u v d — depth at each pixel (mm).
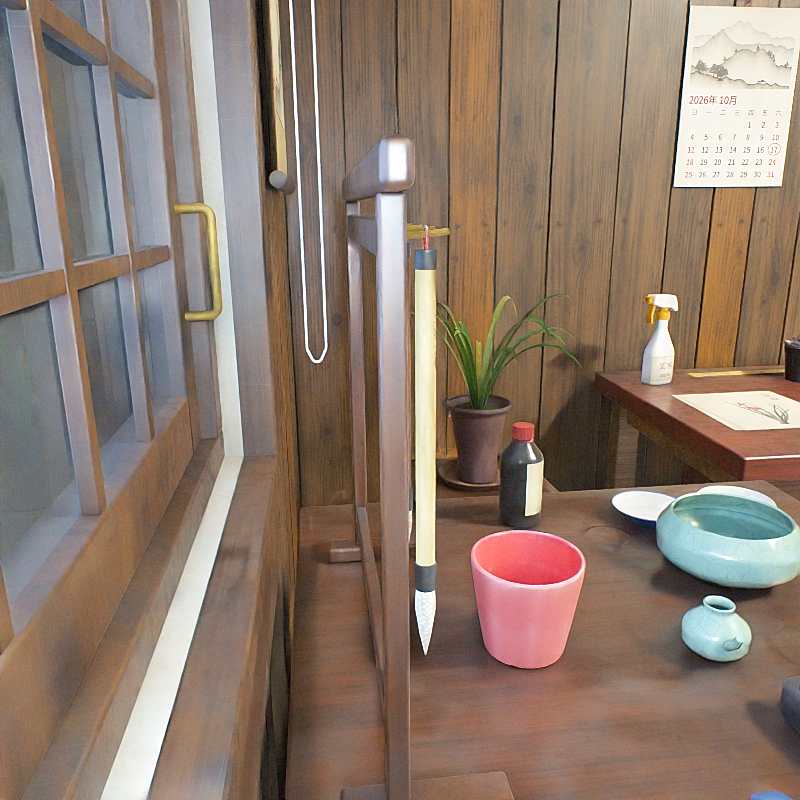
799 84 1752
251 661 399
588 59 1673
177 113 572
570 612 619
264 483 624
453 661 644
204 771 304
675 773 514
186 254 603
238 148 617
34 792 257
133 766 307
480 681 616
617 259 1817
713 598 650
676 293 1864
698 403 1548
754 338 1928
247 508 572
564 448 1948
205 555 494
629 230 1800
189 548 493
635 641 671
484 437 1421
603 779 509
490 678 620
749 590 748
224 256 641
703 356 1923
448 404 1434
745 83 1727
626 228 1798
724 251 1847
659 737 549
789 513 947
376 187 362
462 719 570
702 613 640
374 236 404
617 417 1823
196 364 630
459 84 1654
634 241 1810
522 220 1760
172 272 561
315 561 830
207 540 517
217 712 339
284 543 1125
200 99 603
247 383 676
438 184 1710
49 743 274
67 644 297
